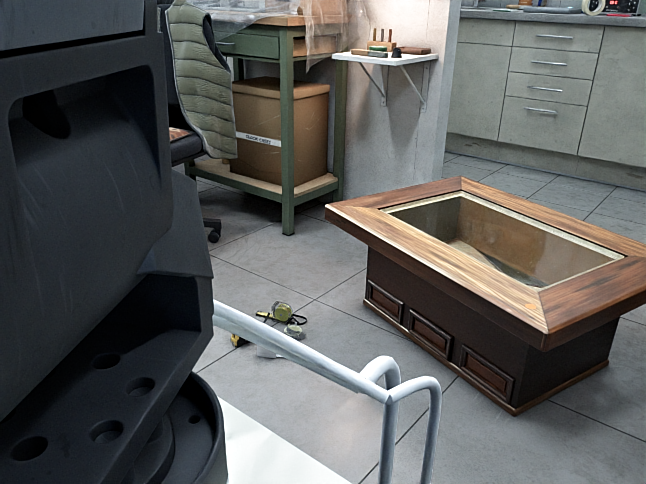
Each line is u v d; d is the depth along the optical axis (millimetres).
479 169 3498
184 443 128
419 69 2320
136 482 112
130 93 109
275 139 2496
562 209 2888
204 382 136
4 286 74
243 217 2707
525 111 3381
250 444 207
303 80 2723
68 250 87
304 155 2558
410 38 2300
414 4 2242
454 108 3662
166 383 120
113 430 111
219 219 2423
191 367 134
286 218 2484
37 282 80
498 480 1289
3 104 69
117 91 109
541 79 3264
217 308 203
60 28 77
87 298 95
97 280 97
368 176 2666
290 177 2407
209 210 2782
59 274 85
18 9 69
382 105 2483
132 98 110
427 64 2285
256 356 1700
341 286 2105
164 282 134
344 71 2496
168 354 130
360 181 2706
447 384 1598
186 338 136
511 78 3369
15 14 68
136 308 139
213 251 2359
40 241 81
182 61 2197
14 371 79
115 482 102
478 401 1535
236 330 217
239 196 2973
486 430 1435
